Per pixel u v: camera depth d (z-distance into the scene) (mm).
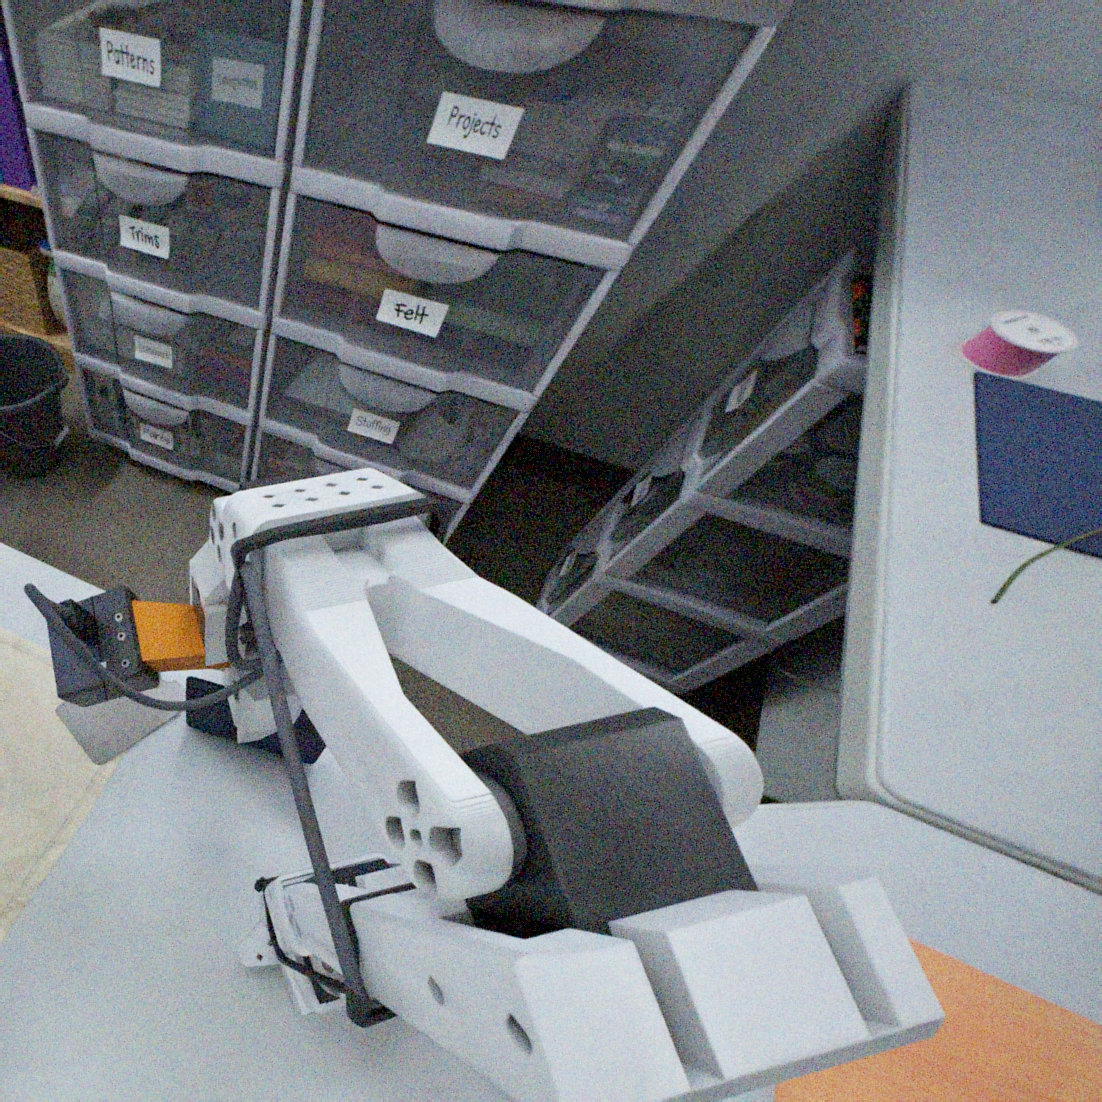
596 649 92
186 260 990
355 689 91
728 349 1081
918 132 687
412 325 853
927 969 286
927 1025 57
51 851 321
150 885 312
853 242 901
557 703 96
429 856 76
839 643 971
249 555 133
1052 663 363
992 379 481
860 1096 263
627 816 68
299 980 245
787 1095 263
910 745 341
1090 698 352
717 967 56
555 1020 59
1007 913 298
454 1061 273
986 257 567
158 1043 279
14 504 1443
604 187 663
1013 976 285
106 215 1014
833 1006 56
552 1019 59
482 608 106
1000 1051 270
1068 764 334
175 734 352
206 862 317
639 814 68
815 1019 56
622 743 70
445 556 121
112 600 200
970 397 476
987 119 699
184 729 354
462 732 1144
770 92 826
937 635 374
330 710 103
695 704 1162
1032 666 363
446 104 646
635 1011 55
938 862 310
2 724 356
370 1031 280
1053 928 295
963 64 737
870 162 832
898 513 421
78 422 1576
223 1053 277
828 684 951
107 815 330
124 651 196
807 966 57
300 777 118
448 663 116
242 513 137
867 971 58
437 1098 267
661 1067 54
